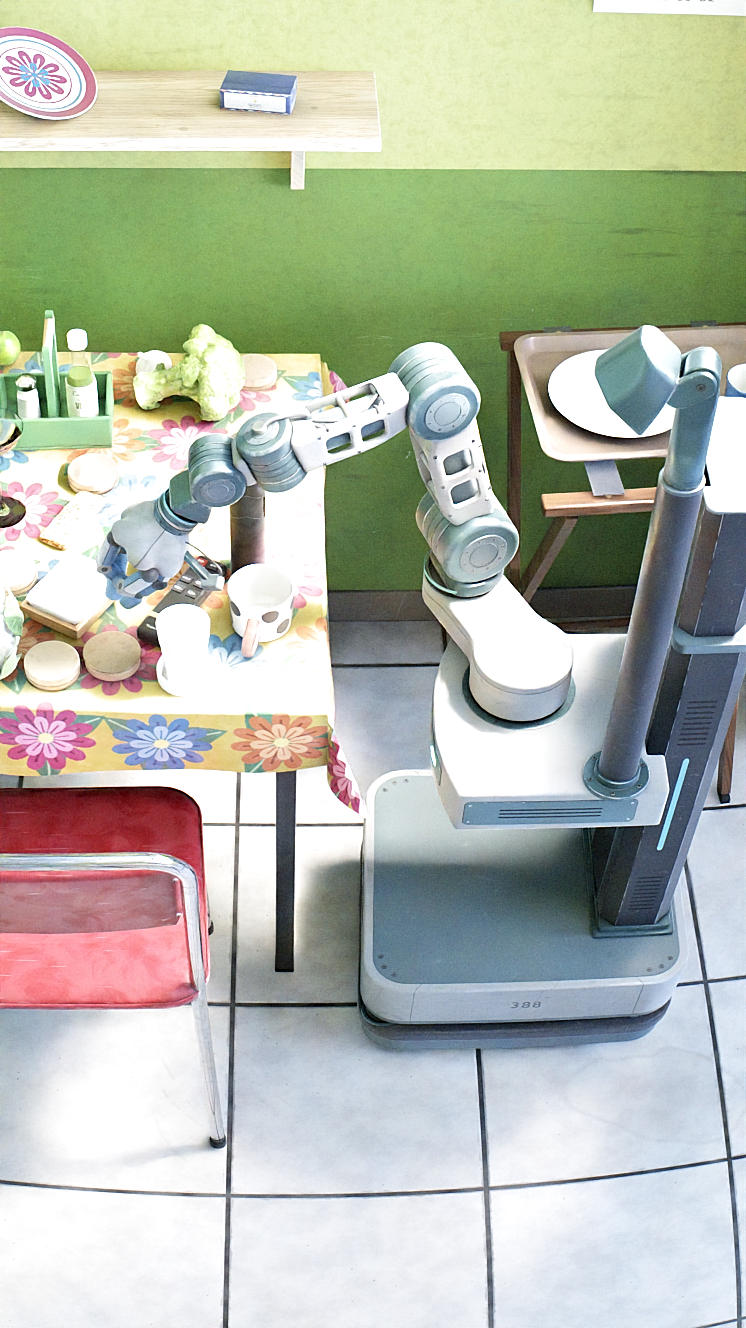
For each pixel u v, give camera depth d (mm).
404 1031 2324
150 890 1881
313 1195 2146
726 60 2613
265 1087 2338
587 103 2657
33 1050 2388
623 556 3188
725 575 1920
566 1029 2314
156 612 2245
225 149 2450
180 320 2883
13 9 2571
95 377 2647
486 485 2143
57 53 2579
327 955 2575
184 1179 2172
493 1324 1884
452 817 2071
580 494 2426
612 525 3142
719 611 1954
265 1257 2033
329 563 3191
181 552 2088
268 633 2214
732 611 1953
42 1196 2126
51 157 2712
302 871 2734
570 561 3193
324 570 2352
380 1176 2177
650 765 2060
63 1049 2393
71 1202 2119
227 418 2645
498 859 2463
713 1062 2332
